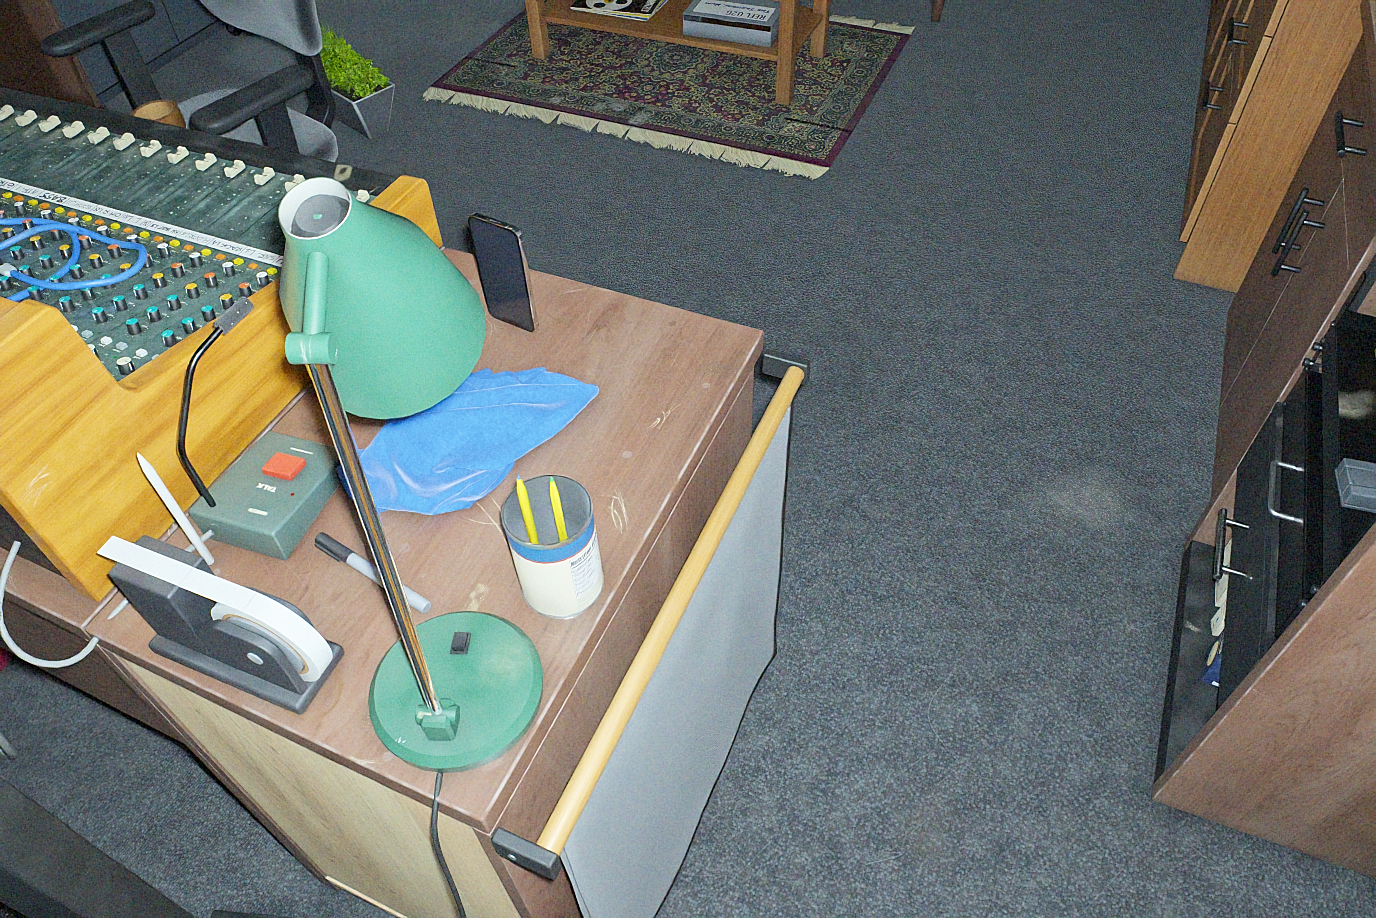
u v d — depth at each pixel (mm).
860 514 1898
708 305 2331
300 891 1445
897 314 2291
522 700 798
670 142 2825
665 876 1290
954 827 1486
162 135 1276
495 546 929
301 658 777
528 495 848
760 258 2448
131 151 1266
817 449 2014
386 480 965
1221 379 2120
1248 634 1292
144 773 1576
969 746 1573
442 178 2738
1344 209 1513
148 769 1581
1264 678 1196
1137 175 2662
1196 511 1878
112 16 1954
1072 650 1684
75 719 1644
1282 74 1933
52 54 1885
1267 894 1398
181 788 1558
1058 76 3046
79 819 1524
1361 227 1401
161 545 795
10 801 785
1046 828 1479
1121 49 3164
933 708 1620
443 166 2780
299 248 528
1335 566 1079
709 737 1298
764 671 1561
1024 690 1637
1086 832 1472
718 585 1073
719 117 2904
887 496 1926
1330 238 1545
